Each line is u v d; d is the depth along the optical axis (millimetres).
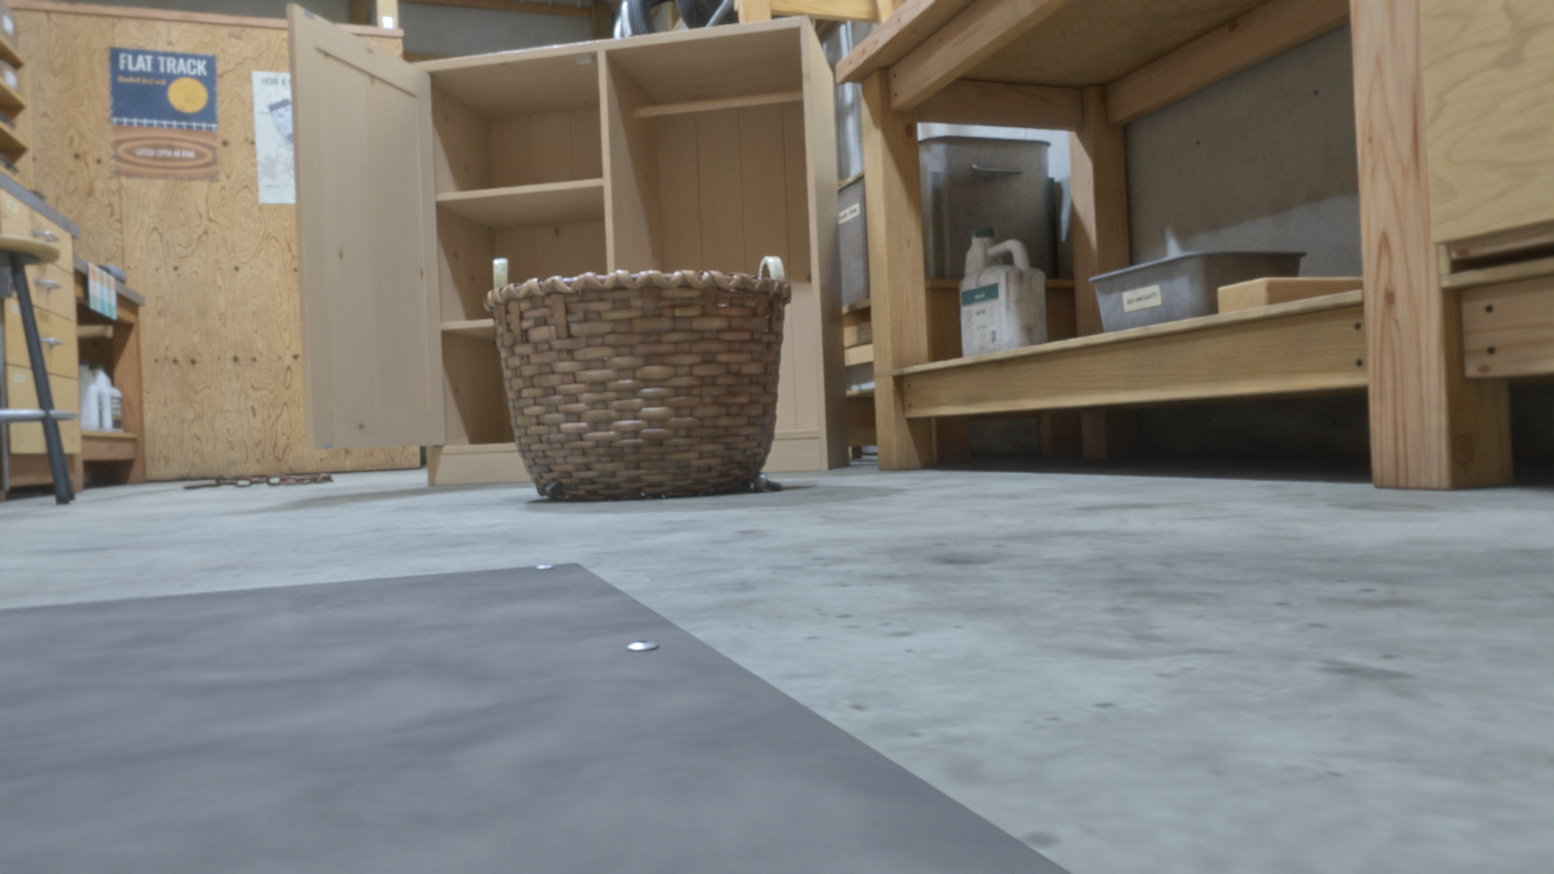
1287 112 1989
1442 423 1046
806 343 2901
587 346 1502
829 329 2608
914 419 2230
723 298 1536
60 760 275
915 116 2244
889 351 2219
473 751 266
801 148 2901
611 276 1476
